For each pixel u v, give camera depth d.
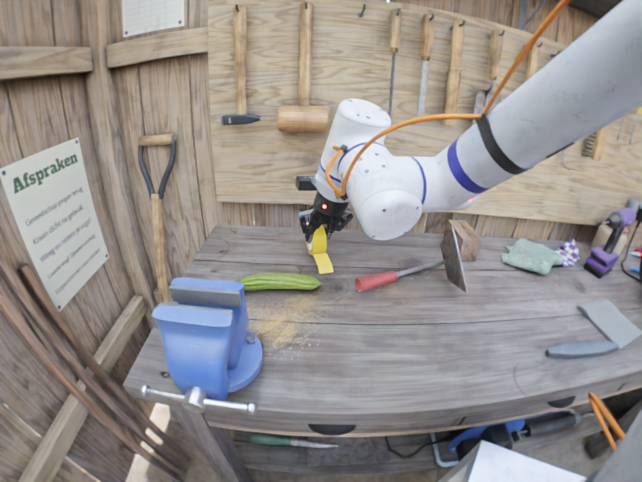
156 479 0.907
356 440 0.968
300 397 0.445
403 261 0.792
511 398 0.420
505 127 0.323
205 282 0.399
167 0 0.633
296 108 0.690
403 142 0.787
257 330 0.569
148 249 1.056
